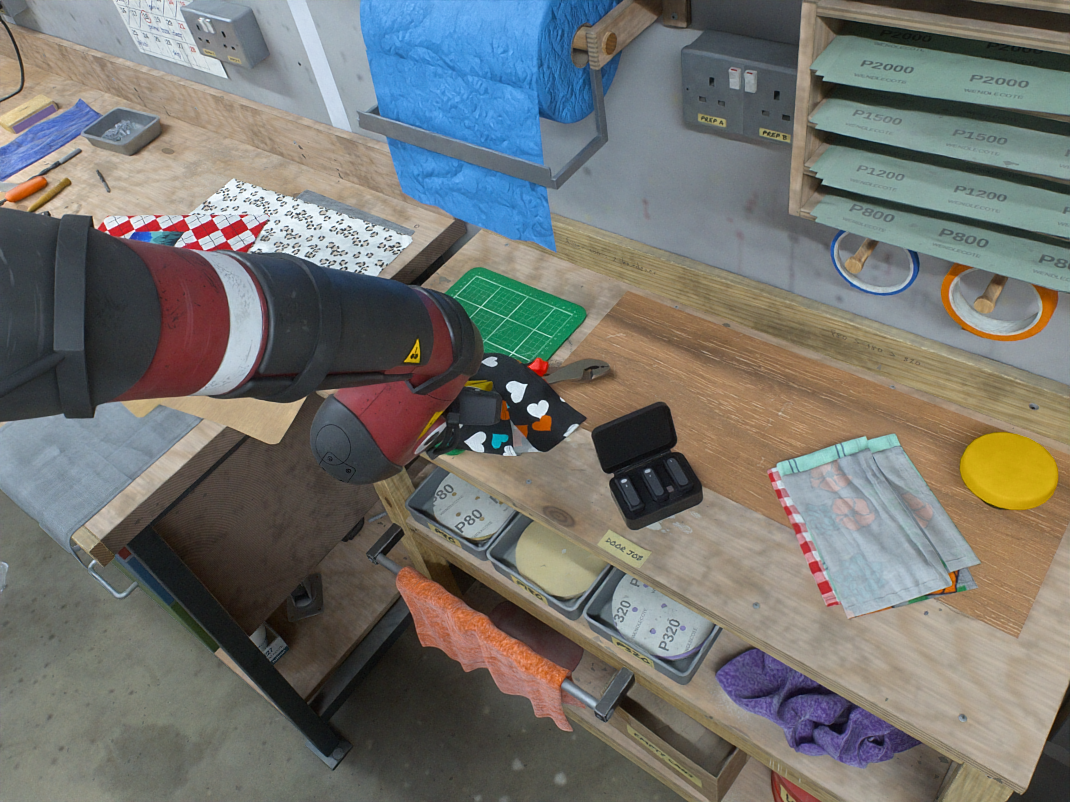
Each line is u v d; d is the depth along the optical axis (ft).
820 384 3.502
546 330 3.984
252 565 4.778
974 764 2.533
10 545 7.660
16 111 6.390
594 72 2.863
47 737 6.364
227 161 5.533
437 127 3.214
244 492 4.526
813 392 3.482
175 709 6.330
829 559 2.936
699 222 3.638
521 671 4.215
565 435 3.566
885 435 3.288
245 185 5.289
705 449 3.392
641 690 5.236
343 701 5.761
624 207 3.867
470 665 4.843
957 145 2.137
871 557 2.928
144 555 3.990
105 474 3.887
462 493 4.738
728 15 2.908
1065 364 2.994
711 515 3.204
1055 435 3.139
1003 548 2.911
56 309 1.310
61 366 1.325
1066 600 2.769
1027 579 2.827
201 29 4.832
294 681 5.738
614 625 4.120
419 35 3.004
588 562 4.315
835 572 2.910
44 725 6.433
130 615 6.944
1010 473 2.887
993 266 2.268
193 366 1.591
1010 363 3.133
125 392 1.521
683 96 3.054
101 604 7.065
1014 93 1.973
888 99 2.312
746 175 3.314
